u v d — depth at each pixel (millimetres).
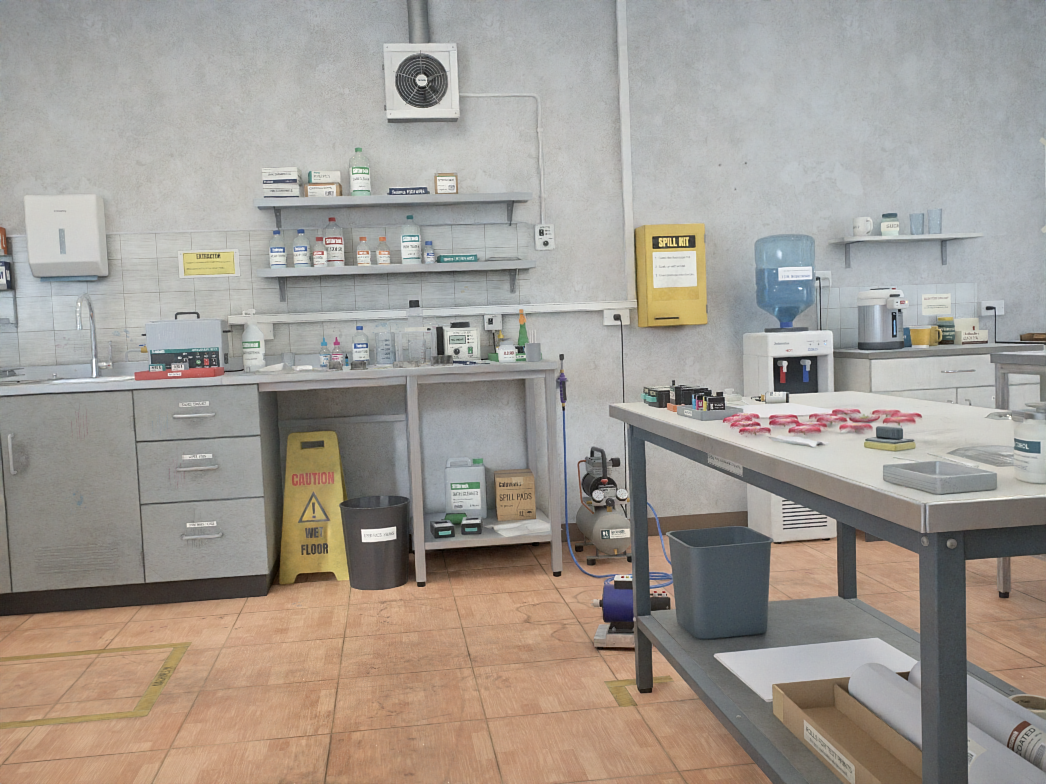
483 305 4494
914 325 4780
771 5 4603
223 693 2828
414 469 3877
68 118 4214
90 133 4230
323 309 4398
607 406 4609
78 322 3963
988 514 1142
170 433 3719
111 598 3793
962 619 1189
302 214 4370
